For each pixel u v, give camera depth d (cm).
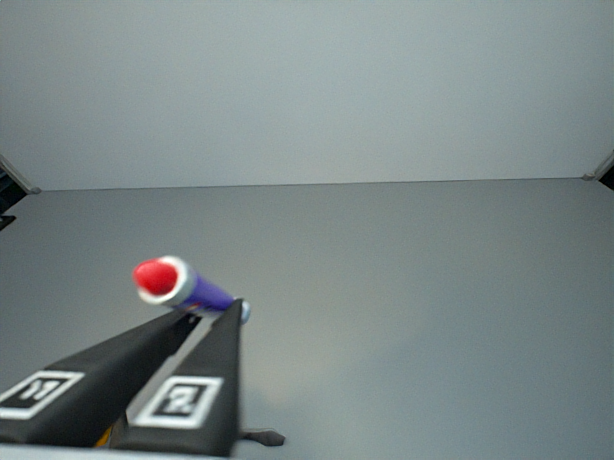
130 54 57.0
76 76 60.4
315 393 40.0
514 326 46.3
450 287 52.7
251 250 62.4
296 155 74.7
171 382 6.9
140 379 9.0
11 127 69.8
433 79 59.7
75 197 82.1
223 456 5.9
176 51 56.5
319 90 61.8
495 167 76.6
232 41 55.0
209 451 5.3
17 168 79.5
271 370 42.7
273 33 53.9
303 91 62.0
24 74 60.3
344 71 58.8
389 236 63.9
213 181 81.9
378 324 47.6
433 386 40.0
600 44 54.4
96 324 49.9
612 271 53.9
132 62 58.2
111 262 61.4
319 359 43.6
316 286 54.2
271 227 68.1
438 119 66.4
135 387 8.8
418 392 39.5
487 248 59.8
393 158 74.9
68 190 85.3
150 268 7.5
